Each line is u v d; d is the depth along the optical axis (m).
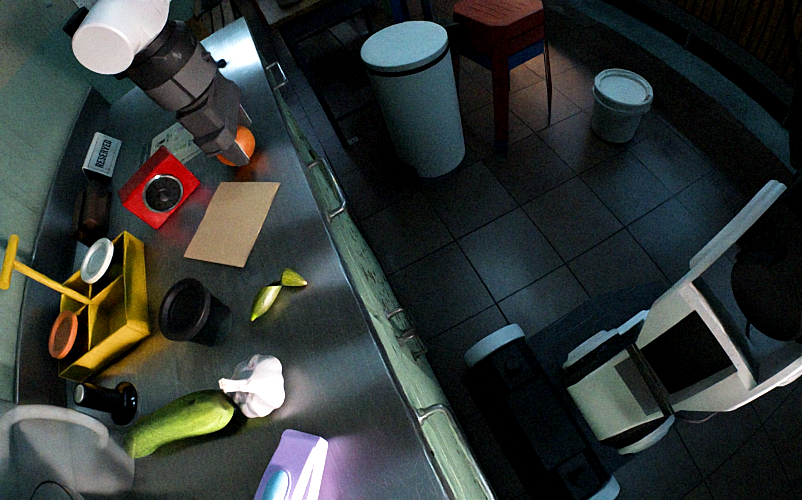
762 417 0.782
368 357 0.333
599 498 0.724
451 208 1.455
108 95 0.894
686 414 0.889
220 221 0.466
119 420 0.352
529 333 1.157
